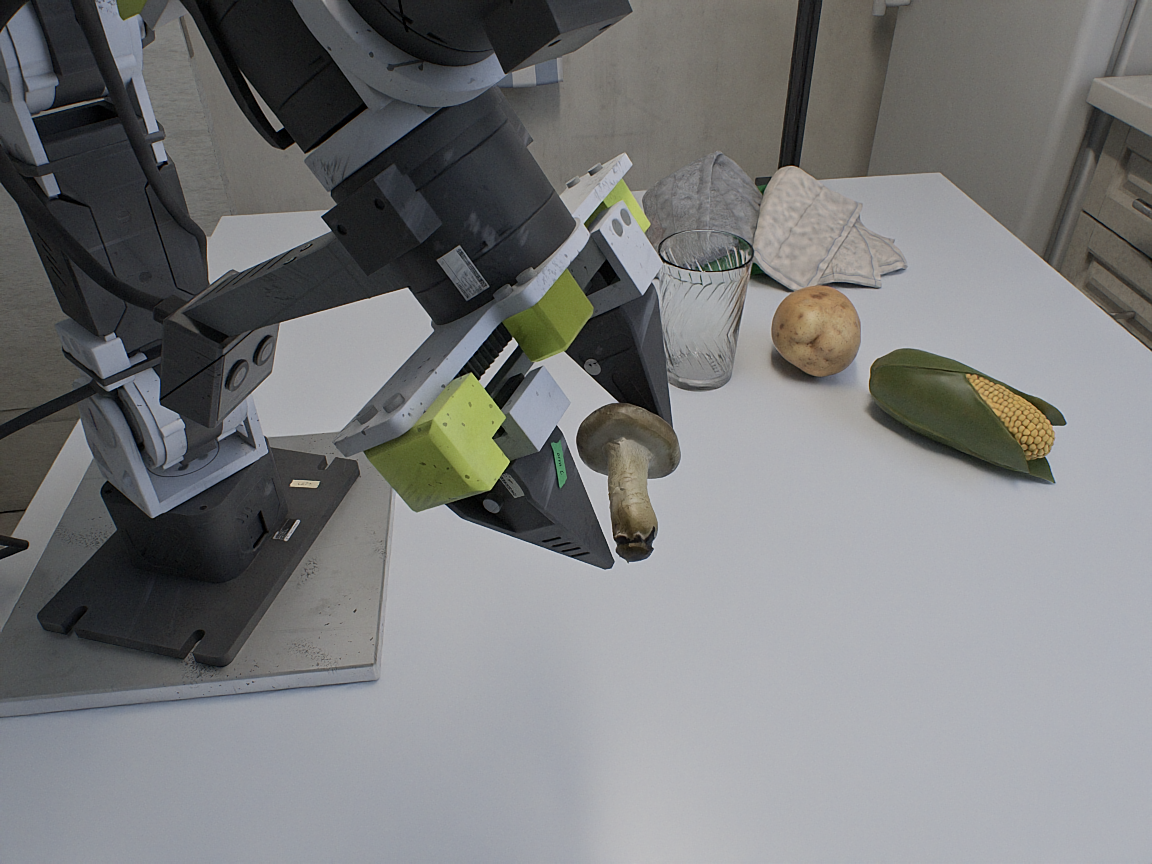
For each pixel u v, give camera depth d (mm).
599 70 1584
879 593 550
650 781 452
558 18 176
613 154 1682
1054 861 415
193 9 221
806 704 487
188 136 1416
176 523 509
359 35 194
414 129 228
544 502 250
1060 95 1112
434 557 584
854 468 648
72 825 440
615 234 291
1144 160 1067
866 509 612
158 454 468
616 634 529
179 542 520
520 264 245
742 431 686
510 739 473
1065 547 579
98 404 454
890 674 502
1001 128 1244
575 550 276
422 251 243
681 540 592
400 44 198
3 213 1452
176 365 307
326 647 506
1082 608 537
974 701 486
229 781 457
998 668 503
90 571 546
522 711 487
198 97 1383
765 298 854
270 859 424
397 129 226
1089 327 799
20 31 338
